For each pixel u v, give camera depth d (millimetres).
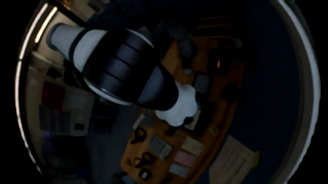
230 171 161
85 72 64
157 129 623
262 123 146
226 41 1079
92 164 1800
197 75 621
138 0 1121
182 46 601
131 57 73
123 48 69
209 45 653
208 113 516
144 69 86
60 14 851
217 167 263
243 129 244
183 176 452
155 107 118
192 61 669
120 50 68
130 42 71
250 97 283
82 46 65
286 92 81
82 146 1969
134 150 635
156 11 1303
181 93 172
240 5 590
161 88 110
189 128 531
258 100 210
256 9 216
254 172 73
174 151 537
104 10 1479
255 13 244
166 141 576
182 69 680
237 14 739
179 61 707
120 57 69
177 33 564
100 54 65
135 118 1637
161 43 1523
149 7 1216
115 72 67
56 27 73
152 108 119
